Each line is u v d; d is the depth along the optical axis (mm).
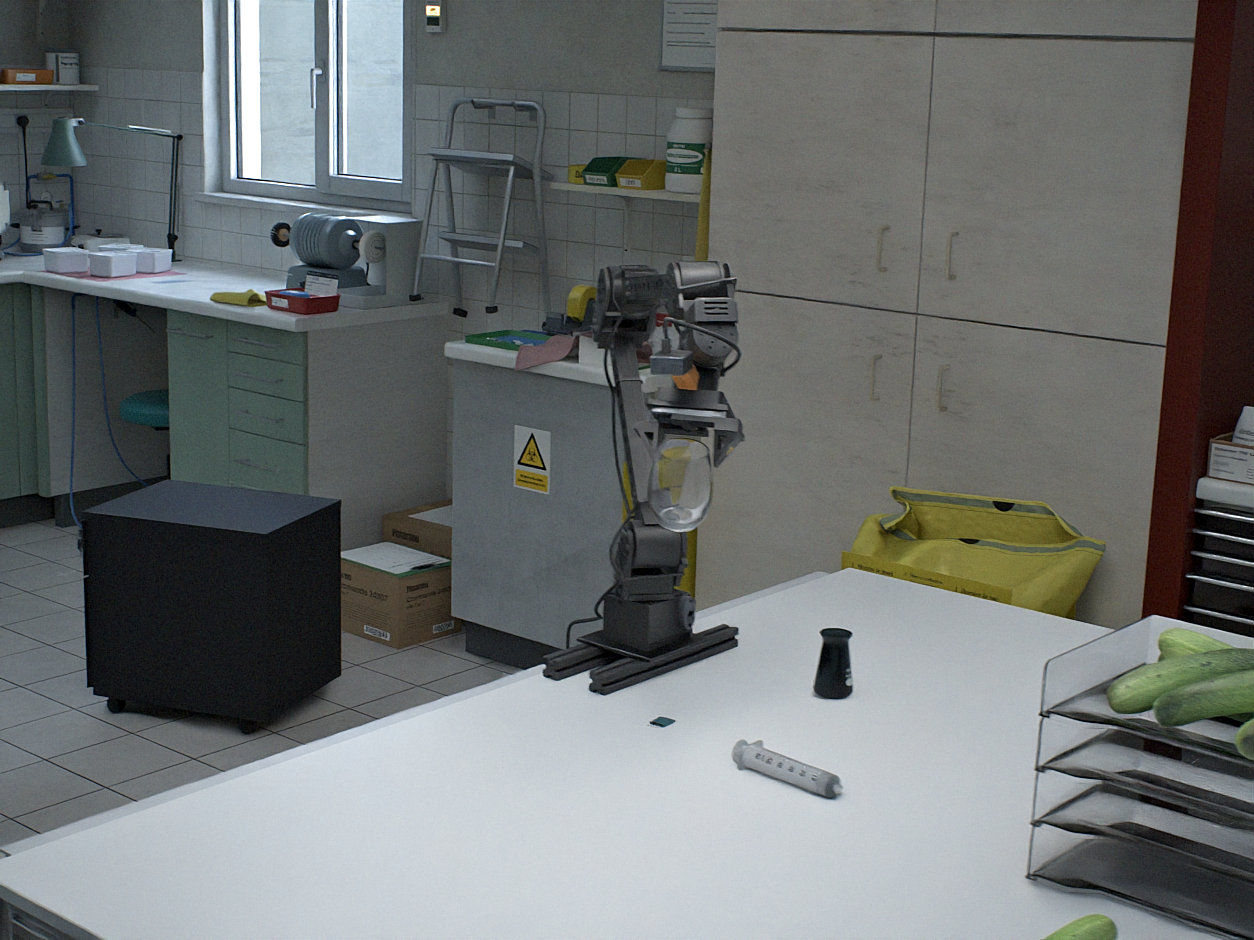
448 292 5902
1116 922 1953
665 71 5233
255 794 2212
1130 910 1981
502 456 5060
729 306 2308
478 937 1876
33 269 6357
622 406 2764
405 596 5342
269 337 5573
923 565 4030
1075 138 3903
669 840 2119
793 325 4431
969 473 4181
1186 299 3783
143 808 2170
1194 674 1973
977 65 4024
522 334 5213
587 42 5399
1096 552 3858
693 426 2349
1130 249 3860
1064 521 3948
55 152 6244
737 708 2550
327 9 6148
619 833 2134
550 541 4991
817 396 4416
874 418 4322
